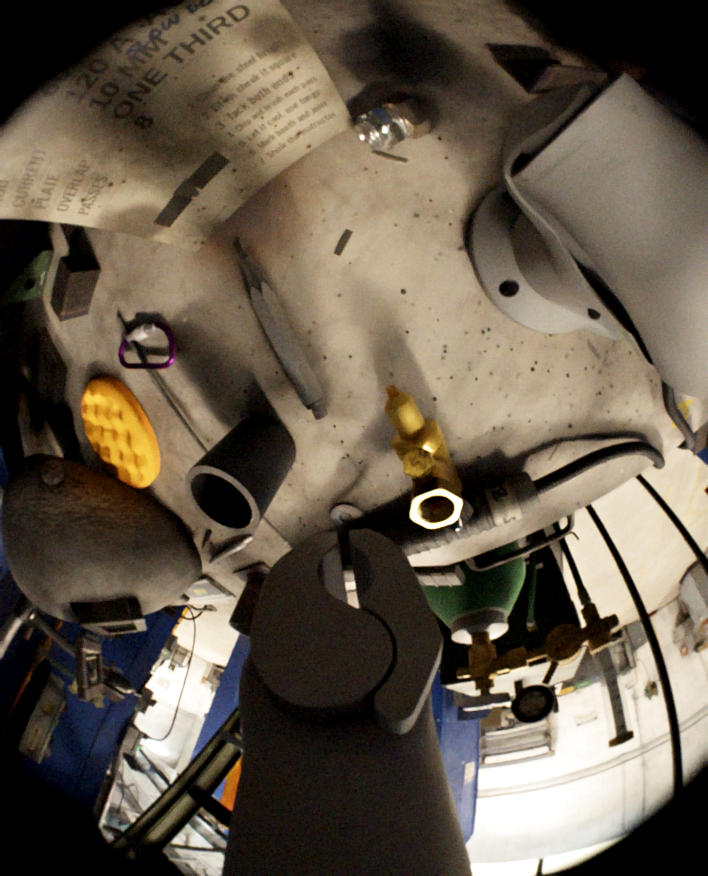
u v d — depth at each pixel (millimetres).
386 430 202
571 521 227
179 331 182
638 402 149
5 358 279
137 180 61
